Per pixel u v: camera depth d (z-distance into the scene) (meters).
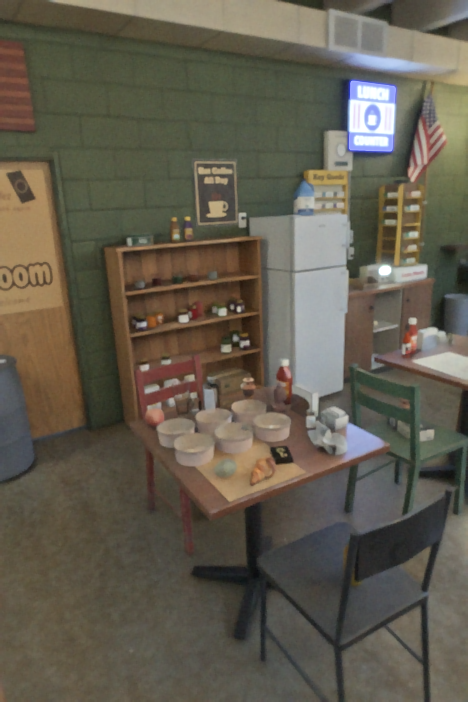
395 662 1.752
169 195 3.612
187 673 1.745
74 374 3.617
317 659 1.776
